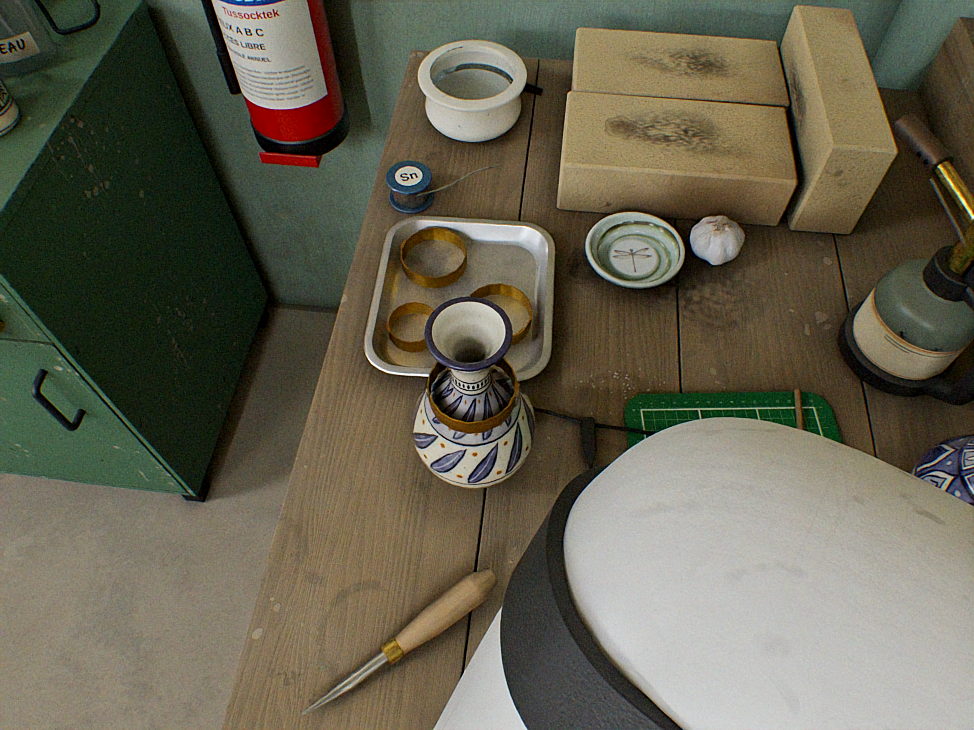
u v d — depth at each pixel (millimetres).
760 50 804
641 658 108
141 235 1132
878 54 1036
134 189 1099
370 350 635
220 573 1393
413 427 547
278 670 511
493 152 804
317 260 1591
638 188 718
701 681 104
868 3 983
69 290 966
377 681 508
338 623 529
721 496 115
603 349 662
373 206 757
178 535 1433
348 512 575
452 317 468
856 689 97
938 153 545
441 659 517
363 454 603
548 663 114
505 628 130
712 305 691
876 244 735
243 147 1334
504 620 132
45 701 1262
